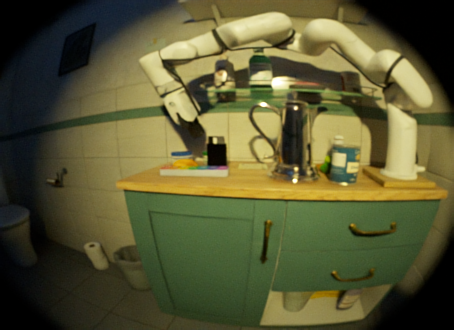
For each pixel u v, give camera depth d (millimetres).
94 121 966
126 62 852
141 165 960
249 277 559
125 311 784
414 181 399
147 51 813
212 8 584
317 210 462
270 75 646
